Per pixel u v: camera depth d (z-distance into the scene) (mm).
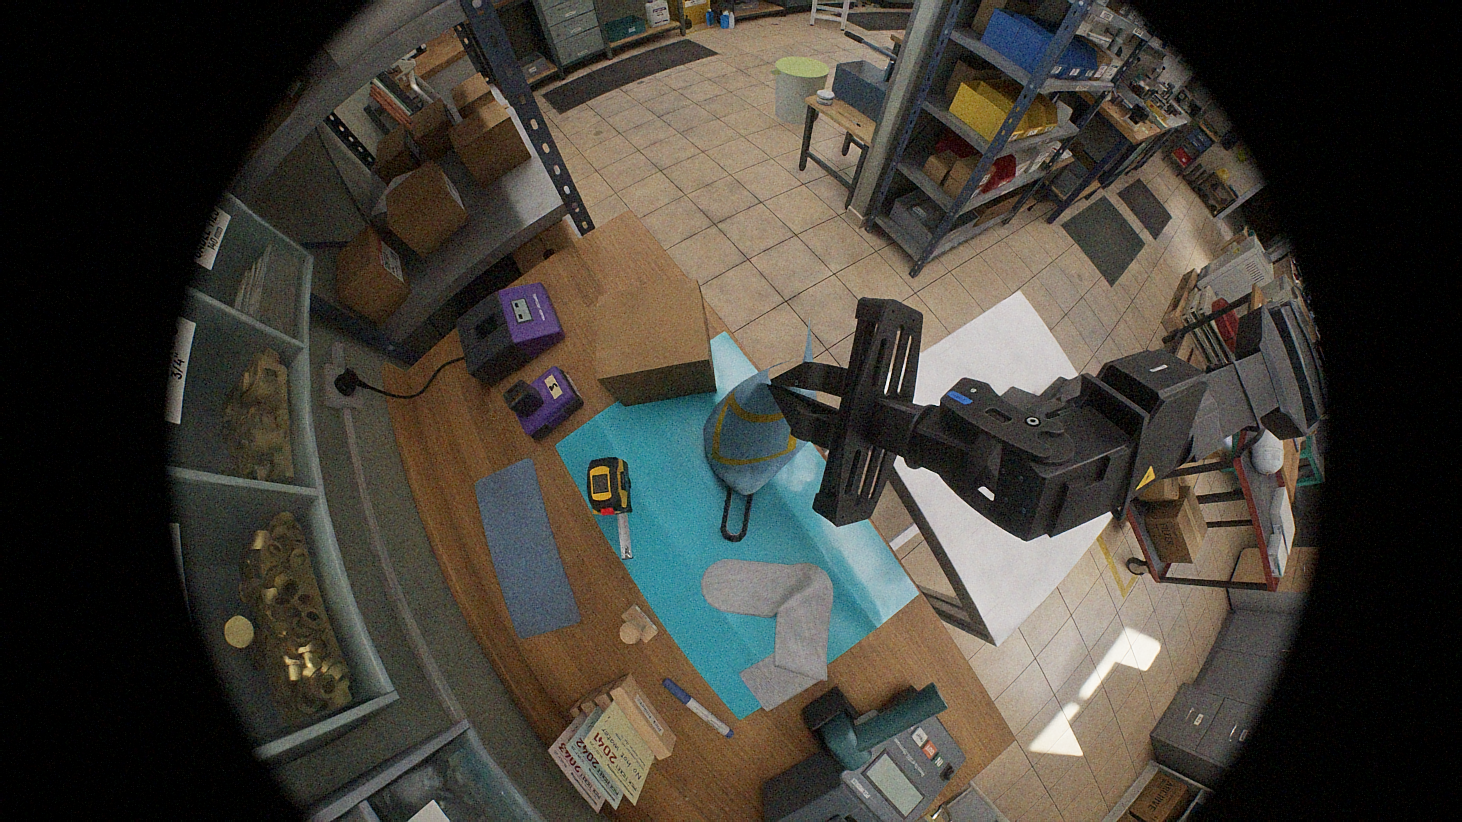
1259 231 2177
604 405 554
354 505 337
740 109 1898
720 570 504
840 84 1242
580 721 396
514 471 526
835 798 345
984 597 472
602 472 462
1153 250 1819
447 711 293
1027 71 579
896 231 1522
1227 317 1313
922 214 1521
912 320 212
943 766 399
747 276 1597
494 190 578
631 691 440
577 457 536
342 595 177
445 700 296
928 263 1638
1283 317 90
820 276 1603
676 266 607
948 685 469
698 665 477
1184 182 2243
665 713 461
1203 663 1157
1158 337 1625
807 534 513
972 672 472
